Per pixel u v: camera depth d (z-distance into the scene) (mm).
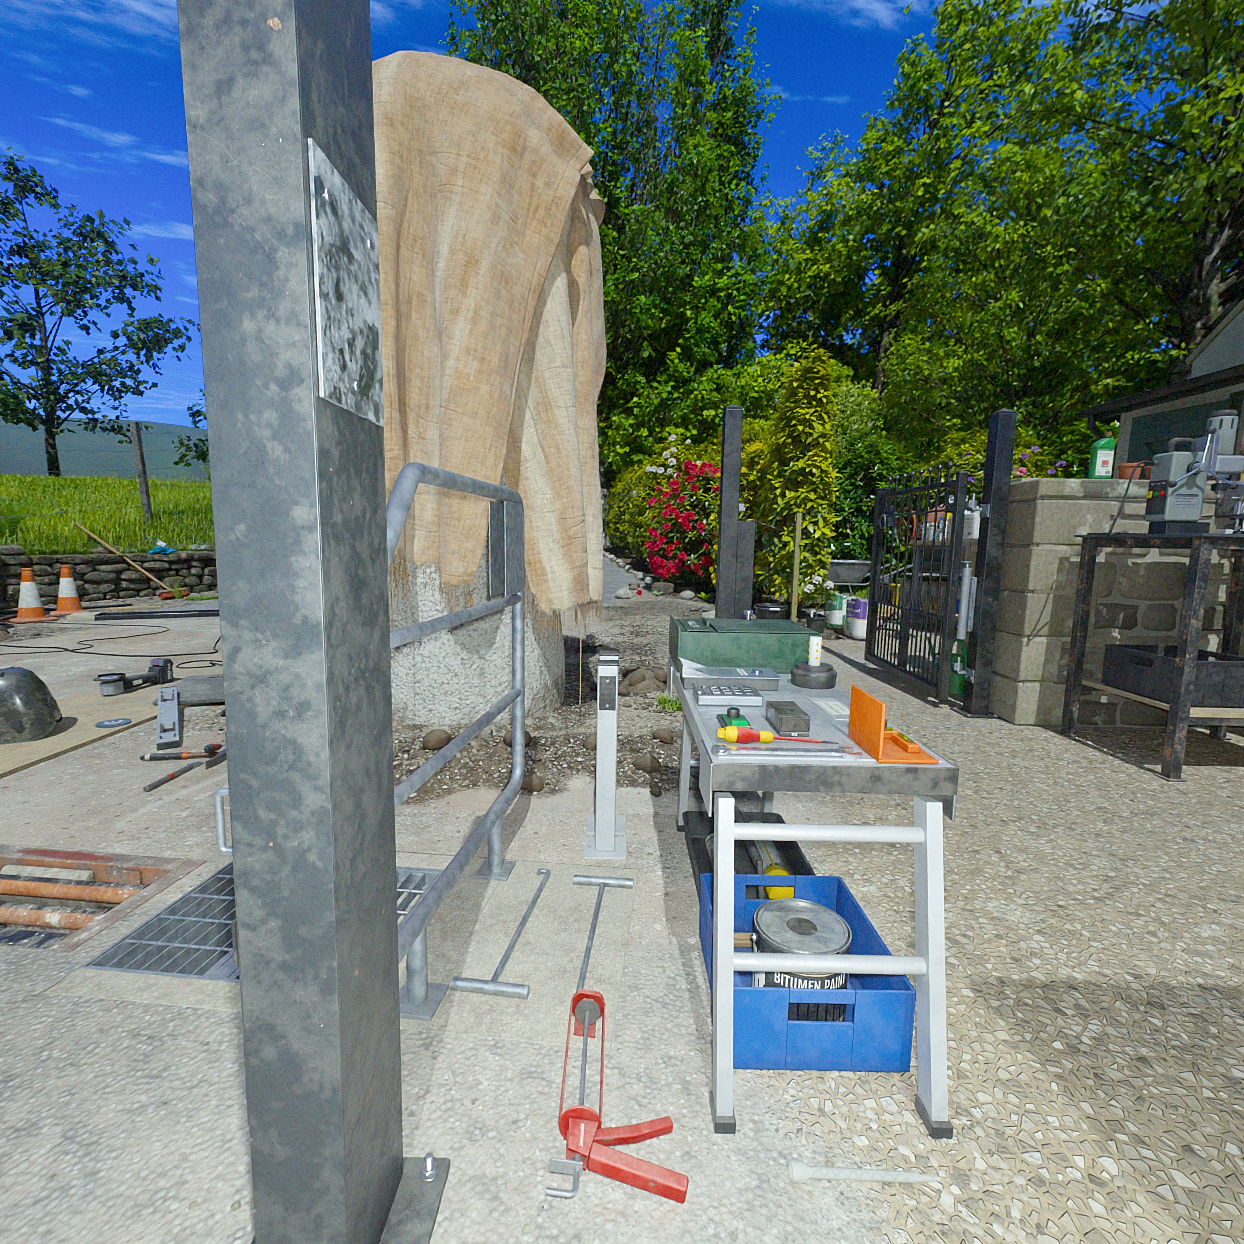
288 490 537
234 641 554
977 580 2994
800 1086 948
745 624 1594
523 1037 1029
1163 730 2852
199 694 3003
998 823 1858
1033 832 1805
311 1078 608
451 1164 821
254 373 525
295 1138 617
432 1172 794
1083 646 2690
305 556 544
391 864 733
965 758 2420
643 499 14740
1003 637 2966
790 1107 912
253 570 546
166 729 2593
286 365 524
